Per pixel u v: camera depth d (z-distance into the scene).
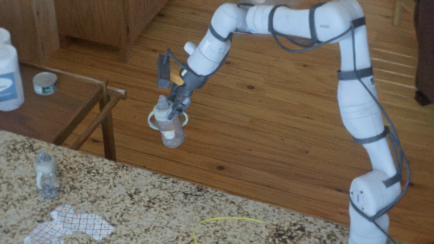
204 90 4.524
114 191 2.585
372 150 2.110
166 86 2.290
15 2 4.561
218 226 2.466
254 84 4.558
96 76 4.636
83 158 2.704
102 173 2.648
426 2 4.005
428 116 4.327
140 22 4.720
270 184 3.958
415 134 4.219
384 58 4.726
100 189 2.593
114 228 2.462
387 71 4.632
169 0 5.236
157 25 5.020
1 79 2.997
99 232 2.451
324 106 4.403
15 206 2.542
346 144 4.169
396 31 4.932
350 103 2.054
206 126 4.292
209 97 4.477
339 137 4.210
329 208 3.832
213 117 4.347
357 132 2.079
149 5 4.793
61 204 2.545
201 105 4.425
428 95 4.292
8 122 3.035
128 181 2.618
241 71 4.652
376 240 2.176
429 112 4.351
